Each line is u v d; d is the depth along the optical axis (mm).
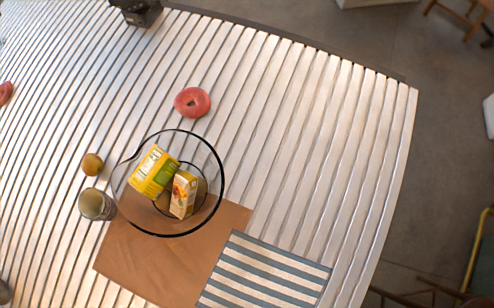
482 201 1506
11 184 751
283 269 668
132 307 641
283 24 1954
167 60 863
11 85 857
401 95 805
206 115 801
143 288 658
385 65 1834
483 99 1742
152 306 643
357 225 695
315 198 721
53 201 743
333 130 789
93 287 667
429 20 1978
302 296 644
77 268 672
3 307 625
